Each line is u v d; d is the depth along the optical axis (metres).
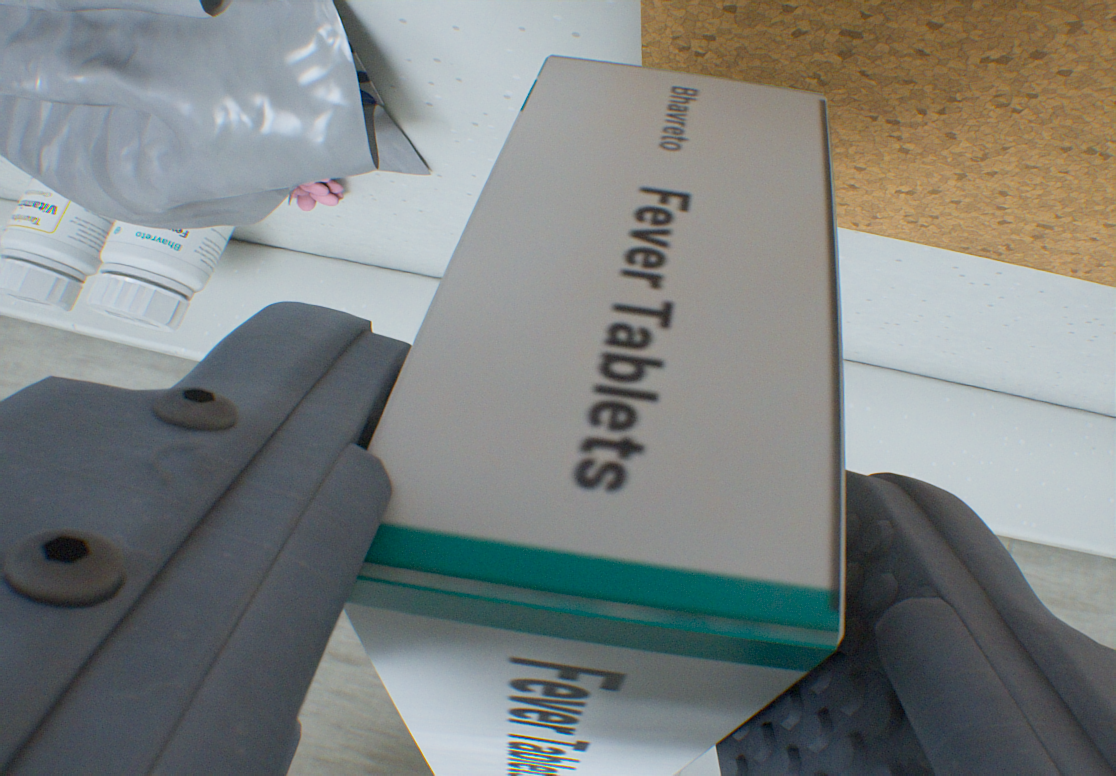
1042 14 0.131
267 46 0.182
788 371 0.051
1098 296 0.244
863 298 0.296
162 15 0.185
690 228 0.059
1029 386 0.347
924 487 0.062
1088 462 0.352
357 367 0.051
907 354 0.346
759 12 0.151
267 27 0.181
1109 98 0.147
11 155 0.242
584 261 0.056
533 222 0.058
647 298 0.054
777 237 0.059
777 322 0.053
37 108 0.230
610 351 0.051
